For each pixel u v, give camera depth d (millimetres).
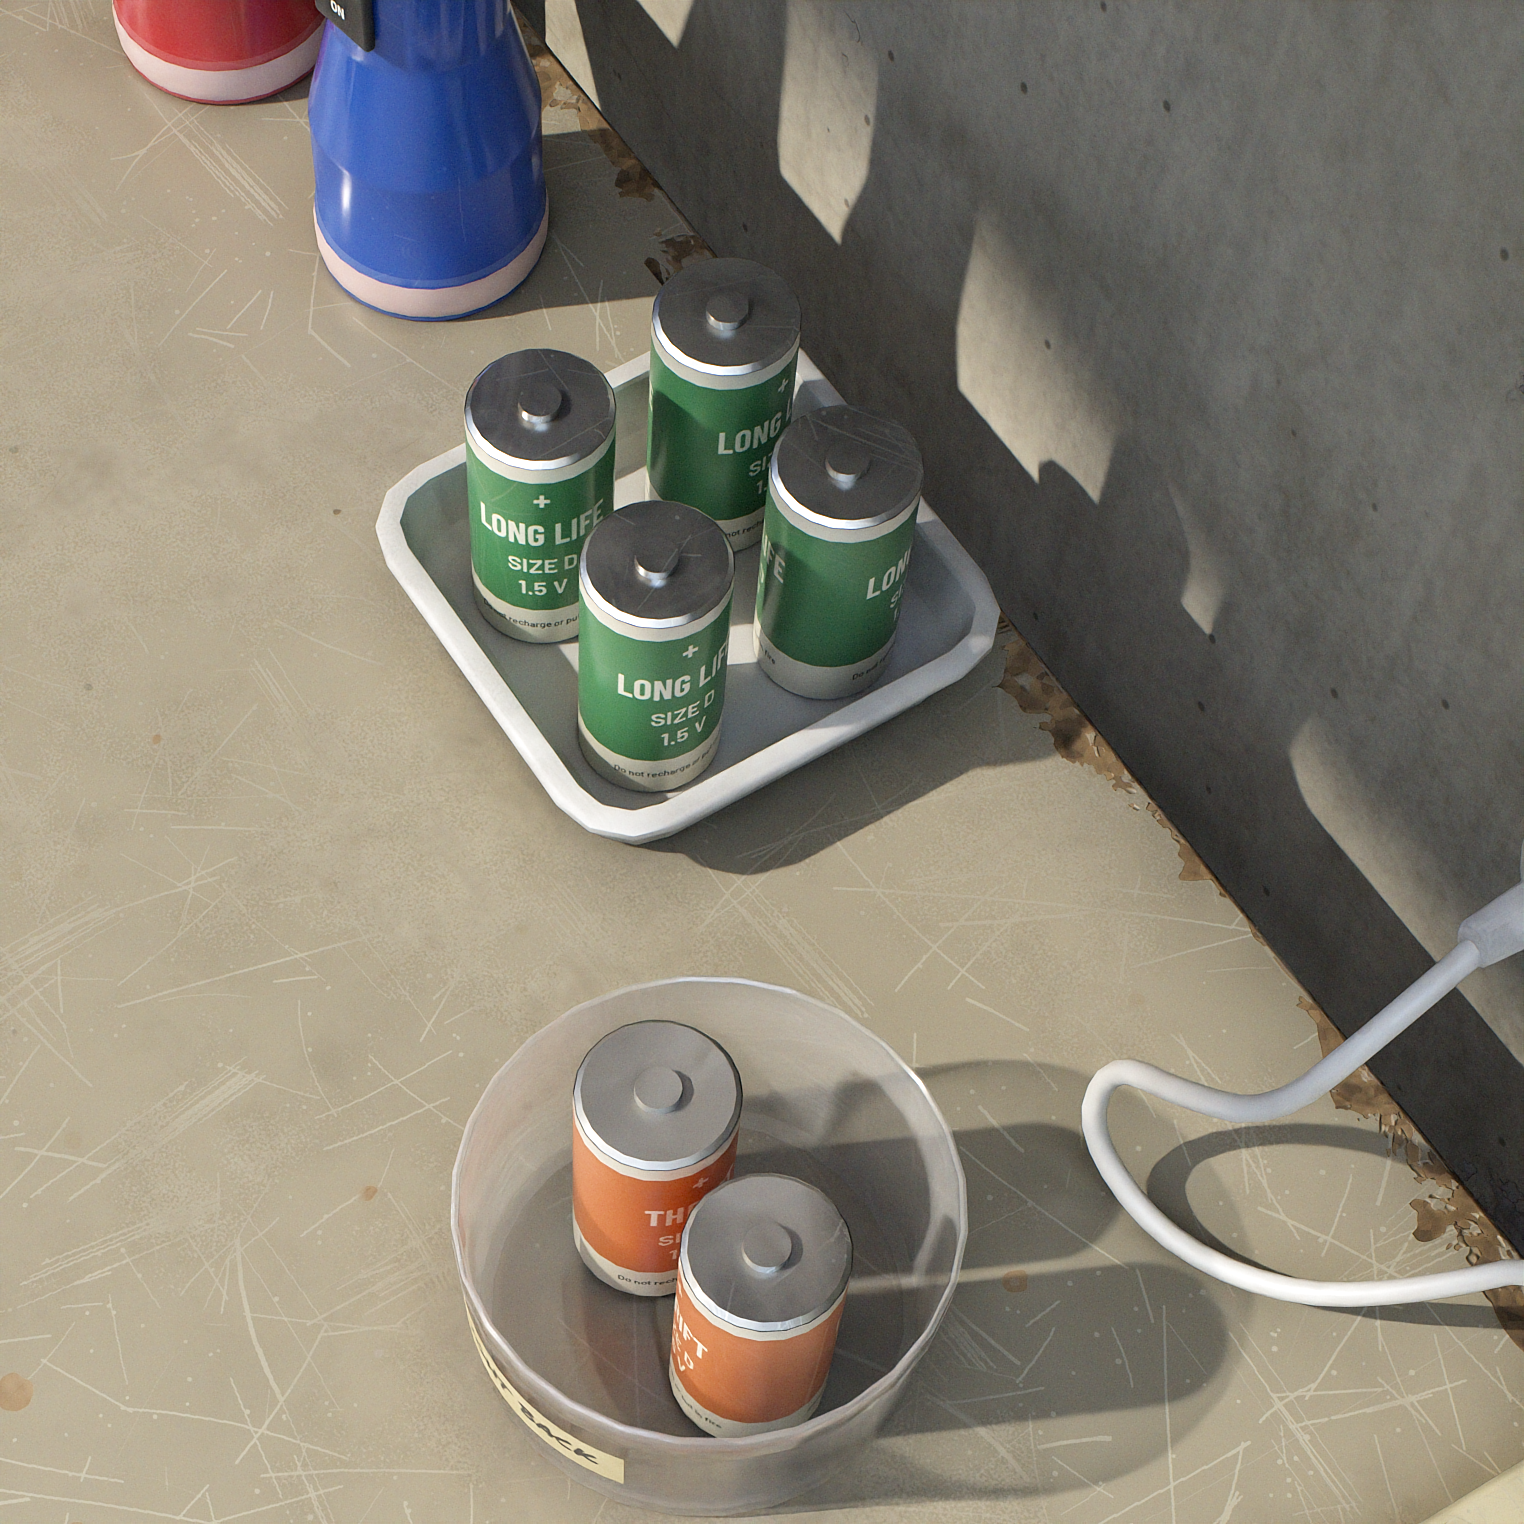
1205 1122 589
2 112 701
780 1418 548
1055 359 673
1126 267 627
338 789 625
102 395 667
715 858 616
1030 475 711
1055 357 672
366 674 636
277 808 623
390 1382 571
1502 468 547
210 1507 562
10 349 673
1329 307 570
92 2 714
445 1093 596
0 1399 572
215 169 693
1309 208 560
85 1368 574
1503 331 527
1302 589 628
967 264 687
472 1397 570
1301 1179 583
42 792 626
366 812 622
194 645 640
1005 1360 570
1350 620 618
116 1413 570
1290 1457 561
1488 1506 539
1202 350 617
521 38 631
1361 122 533
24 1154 593
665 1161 517
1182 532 661
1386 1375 567
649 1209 533
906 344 734
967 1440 564
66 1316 579
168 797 625
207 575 647
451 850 618
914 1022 599
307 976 607
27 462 660
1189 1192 583
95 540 652
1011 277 672
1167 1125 589
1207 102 572
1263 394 605
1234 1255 577
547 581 612
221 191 690
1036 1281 576
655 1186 524
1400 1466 560
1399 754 626
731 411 596
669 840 618
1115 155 610
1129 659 712
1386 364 563
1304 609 631
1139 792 619
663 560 566
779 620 606
